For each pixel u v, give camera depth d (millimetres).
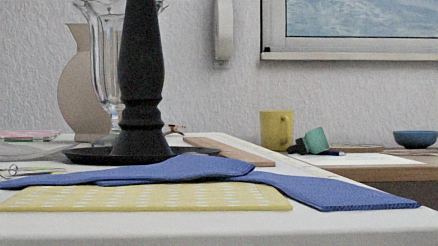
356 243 435
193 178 626
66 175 643
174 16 2098
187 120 2108
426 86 2169
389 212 492
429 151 1922
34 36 2064
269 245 430
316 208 513
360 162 1648
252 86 2123
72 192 572
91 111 1208
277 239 430
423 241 438
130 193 567
